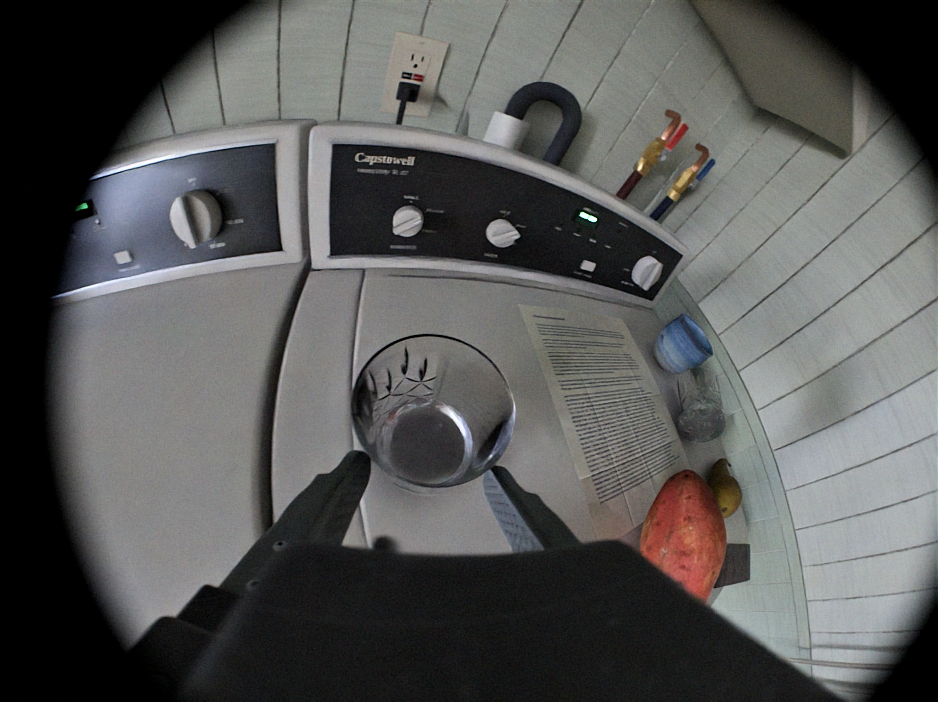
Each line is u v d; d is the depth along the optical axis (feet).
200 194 0.289
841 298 0.589
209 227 0.377
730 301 1.246
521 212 0.918
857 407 0.559
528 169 0.767
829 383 0.710
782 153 0.593
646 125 0.840
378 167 0.577
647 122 0.821
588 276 1.330
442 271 1.026
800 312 0.829
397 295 0.813
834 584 0.466
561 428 0.815
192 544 0.230
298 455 0.494
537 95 0.621
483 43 0.421
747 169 0.840
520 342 0.928
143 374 0.273
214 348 0.459
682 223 1.432
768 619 0.748
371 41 0.296
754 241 0.988
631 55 0.468
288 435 0.501
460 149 0.632
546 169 0.788
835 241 0.536
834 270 0.589
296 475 0.469
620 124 0.847
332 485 0.219
